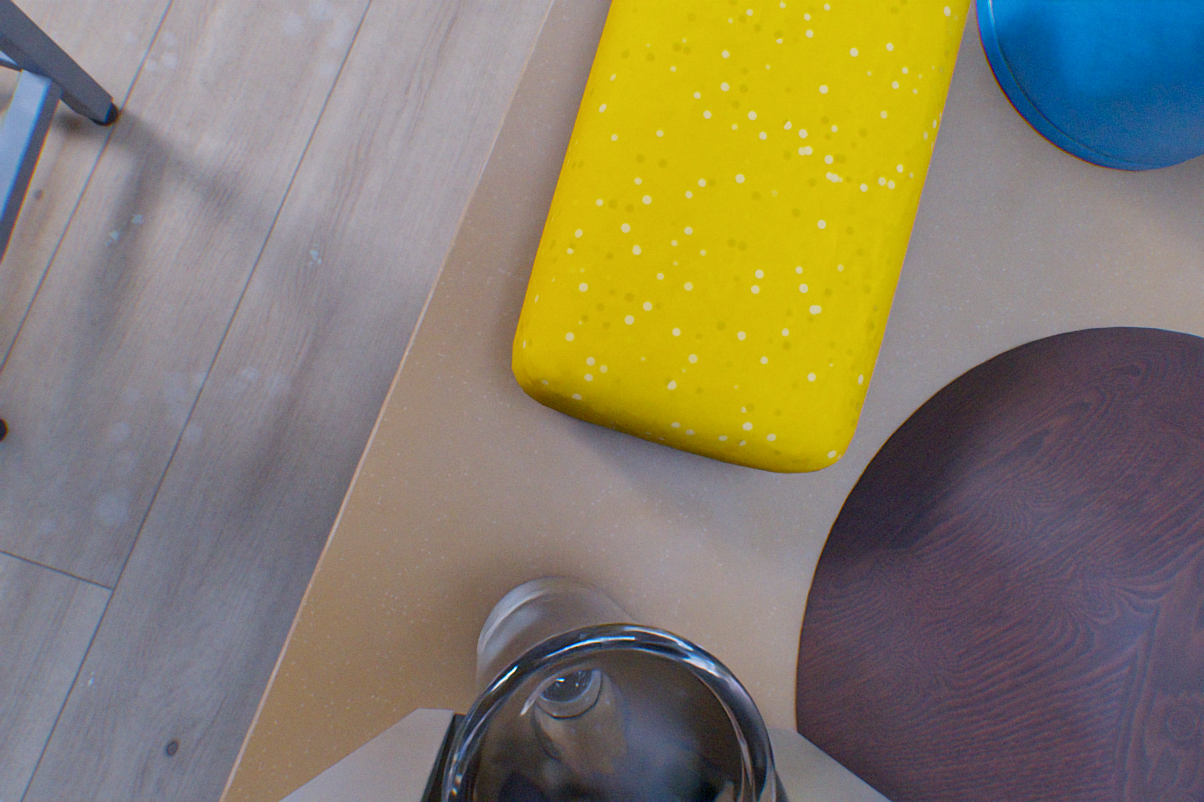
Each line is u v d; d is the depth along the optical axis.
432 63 0.947
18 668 0.852
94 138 0.886
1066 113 0.200
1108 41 0.178
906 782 0.171
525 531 0.186
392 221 0.932
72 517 0.867
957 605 0.170
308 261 0.916
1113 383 0.185
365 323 0.923
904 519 0.184
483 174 0.188
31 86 0.755
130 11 0.898
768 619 0.194
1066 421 0.179
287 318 0.910
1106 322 0.212
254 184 0.910
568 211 0.151
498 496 0.186
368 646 0.180
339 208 0.924
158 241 0.892
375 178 0.931
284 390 0.906
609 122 0.150
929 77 0.159
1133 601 0.155
